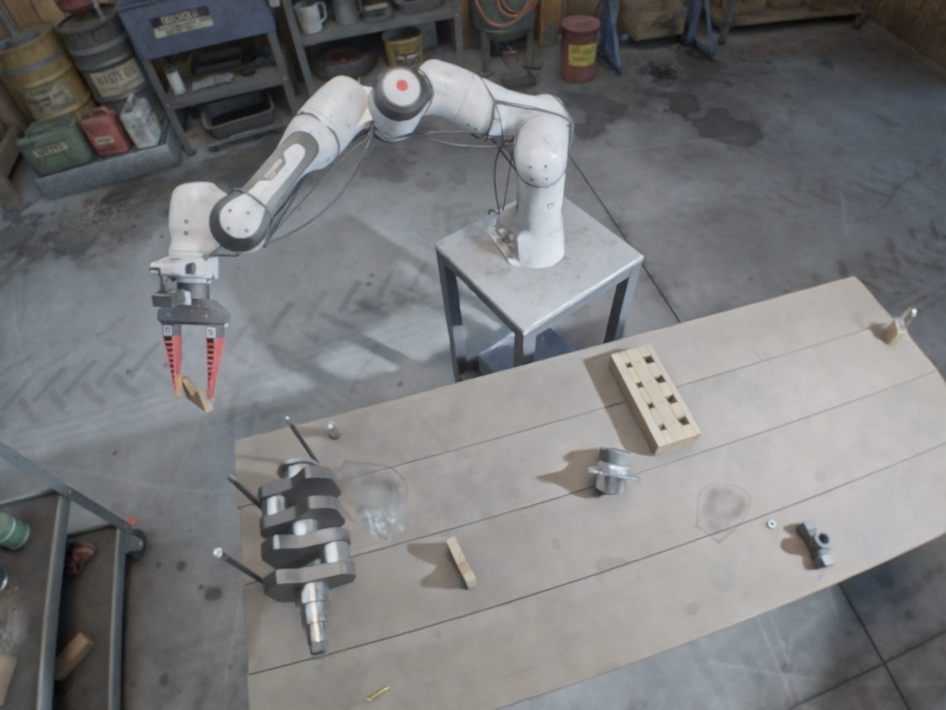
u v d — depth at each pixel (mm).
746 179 2759
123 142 2909
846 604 1548
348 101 1022
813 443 1027
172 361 1023
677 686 1457
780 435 1042
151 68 2711
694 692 1445
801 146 2921
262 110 3246
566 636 854
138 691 1496
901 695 1386
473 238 1487
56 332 2368
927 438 1015
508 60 3624
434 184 2839
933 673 1405
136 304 2443
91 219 2852
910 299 2238
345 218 2714
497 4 3027
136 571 1716
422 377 2127
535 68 3523
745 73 3423
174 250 958
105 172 2979
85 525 1815
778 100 3215
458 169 2906
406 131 1096
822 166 2808
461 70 1086
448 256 1450
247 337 2290
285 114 3358
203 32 2649
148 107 2902
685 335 1198
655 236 2531
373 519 986
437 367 2151
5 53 2532
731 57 3560
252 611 896
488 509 988
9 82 3016
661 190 2729
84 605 1473
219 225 901
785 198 2660
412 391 2091
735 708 1411
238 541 1770
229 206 903
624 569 912
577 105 3240
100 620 1447
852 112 3124
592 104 3241
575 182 2794
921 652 1443
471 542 954
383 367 2164
